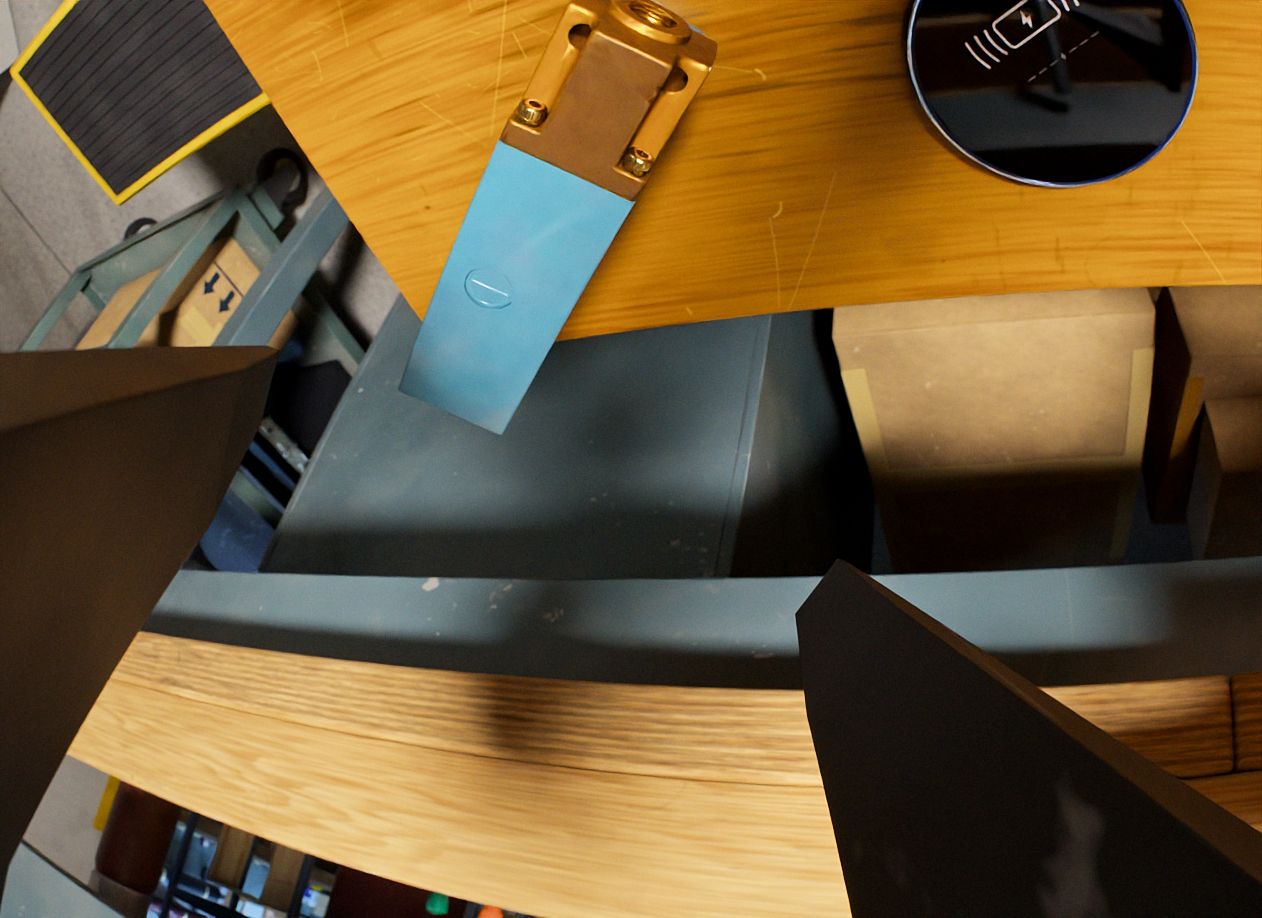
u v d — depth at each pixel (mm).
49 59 533
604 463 744
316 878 5843
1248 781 235
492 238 208
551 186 194
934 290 301
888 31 220
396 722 398
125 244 1148
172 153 624
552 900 318
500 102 272
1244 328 766
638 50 164
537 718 372
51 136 1200
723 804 321
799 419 864
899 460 951
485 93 269
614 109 176
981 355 788
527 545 718
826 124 254
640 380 793
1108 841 55
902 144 253
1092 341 731
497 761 370
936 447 917
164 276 933
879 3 212
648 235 312
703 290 329
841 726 90
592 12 167
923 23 207
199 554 1336
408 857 353
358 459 886
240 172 1244
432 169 302
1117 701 276
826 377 1019
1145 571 340
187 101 573
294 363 1365
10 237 1466
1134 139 215
